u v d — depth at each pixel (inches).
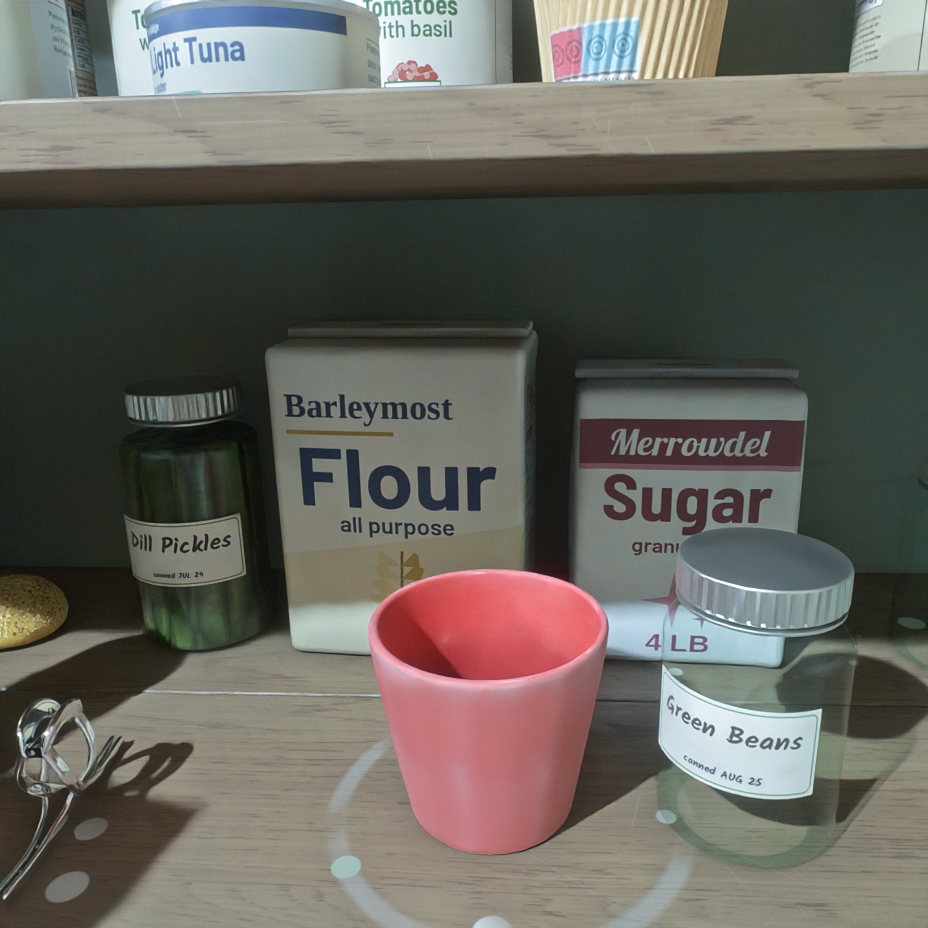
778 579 12.71
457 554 19.21
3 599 21.26
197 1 10.66
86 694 19.24
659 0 12.26
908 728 17.33
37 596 21.71
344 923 12.78
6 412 25.69
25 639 21.25
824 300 23.15
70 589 24.89
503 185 14.61
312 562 19.89
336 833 14.68
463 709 12.55
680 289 23.32
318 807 15.34
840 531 25.07
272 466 25.64
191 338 24.63
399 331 19.49
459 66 16.61
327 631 20.42
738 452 18.15
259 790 15.84
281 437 19.11
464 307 23.85
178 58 11.03
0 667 20.51
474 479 18.63
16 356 25.14
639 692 18.85
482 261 23.44
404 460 18.71
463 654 16.42
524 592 16.18
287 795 15.68
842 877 13.47
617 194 21.31
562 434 24.75
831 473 24.57
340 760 16.68
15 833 14.84
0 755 17.06
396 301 23.92
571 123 8.47
